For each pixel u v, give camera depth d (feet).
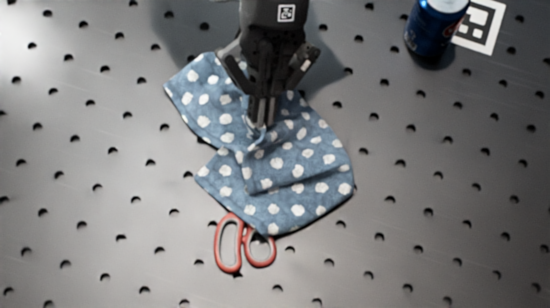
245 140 3.509
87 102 3.610
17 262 3.361
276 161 3.414
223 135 3.523
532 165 3.620
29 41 3.667
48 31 3.687
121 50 3.679
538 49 3.799
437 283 3.433
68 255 3.382
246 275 3.398
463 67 3.749
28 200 3.444
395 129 3.636
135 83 3.634
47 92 3.597
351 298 3.393
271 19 2.986
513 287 3.446
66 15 3.717
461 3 3.408
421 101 3.685
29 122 3.550
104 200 3.462
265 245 3.441
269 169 3.404
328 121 3.630
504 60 3.772
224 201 3.453
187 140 3.566
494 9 3.850
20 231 3.401
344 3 3.817
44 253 3.379
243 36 3.048
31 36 3.675
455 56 3.764
